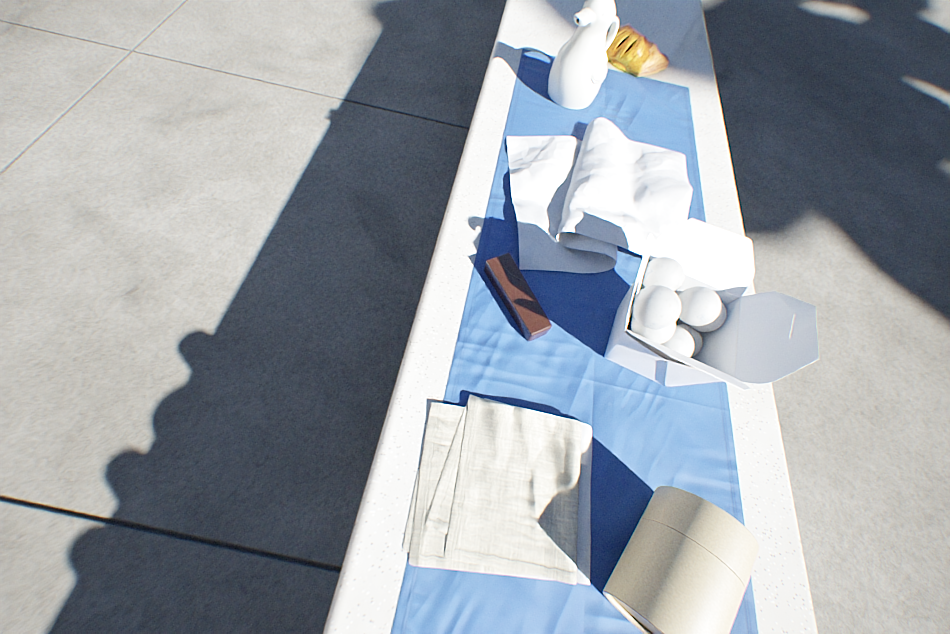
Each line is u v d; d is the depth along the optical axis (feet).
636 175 1.829
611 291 1.530
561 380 1.336
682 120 2.092
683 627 0.833
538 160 1.755
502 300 1.445
